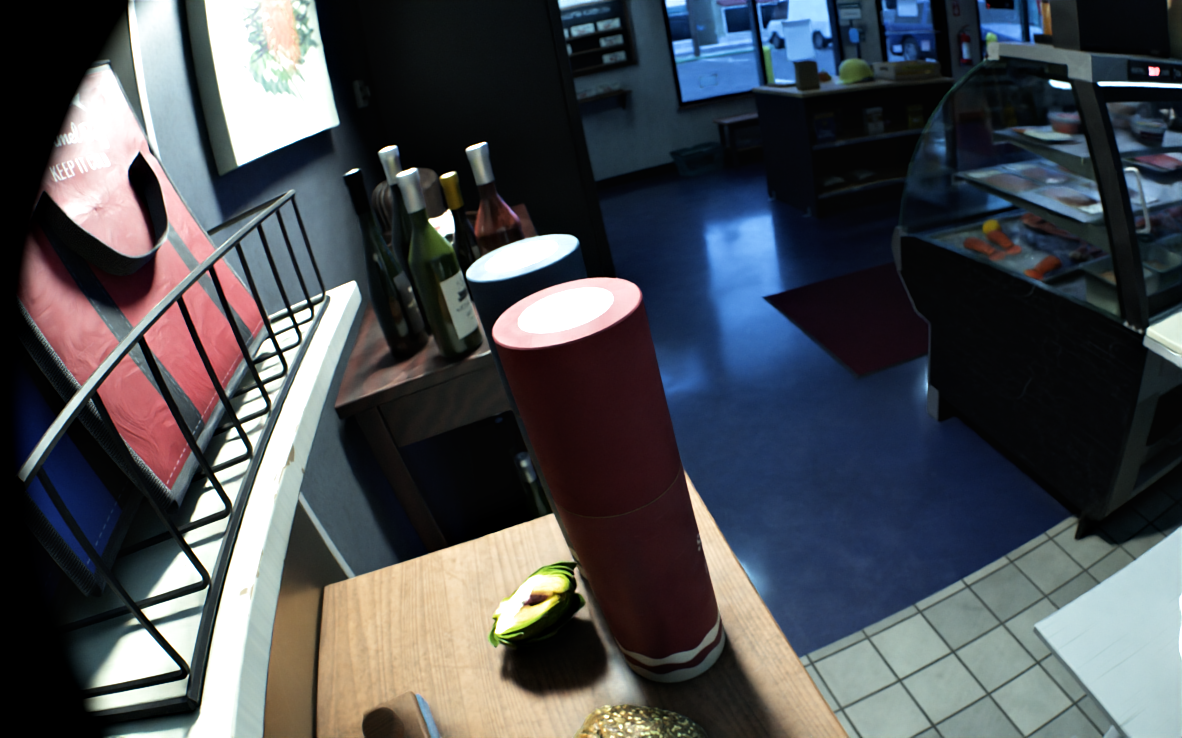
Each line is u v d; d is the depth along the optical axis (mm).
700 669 519
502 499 1678
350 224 1311
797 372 2615
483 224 922
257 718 153
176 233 303
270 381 336
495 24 1880
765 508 1985
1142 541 1577
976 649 1427
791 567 1767
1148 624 534
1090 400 1458
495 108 2036
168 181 314
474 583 643
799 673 510
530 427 384
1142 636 525
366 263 906
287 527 243
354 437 986
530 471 1327
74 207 190
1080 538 1648
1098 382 1412
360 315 1240
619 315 359
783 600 1672
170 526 167
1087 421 1489
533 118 2108
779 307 3117
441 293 895
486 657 557
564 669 540
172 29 438
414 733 450
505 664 548
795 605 1651
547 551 675
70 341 171
